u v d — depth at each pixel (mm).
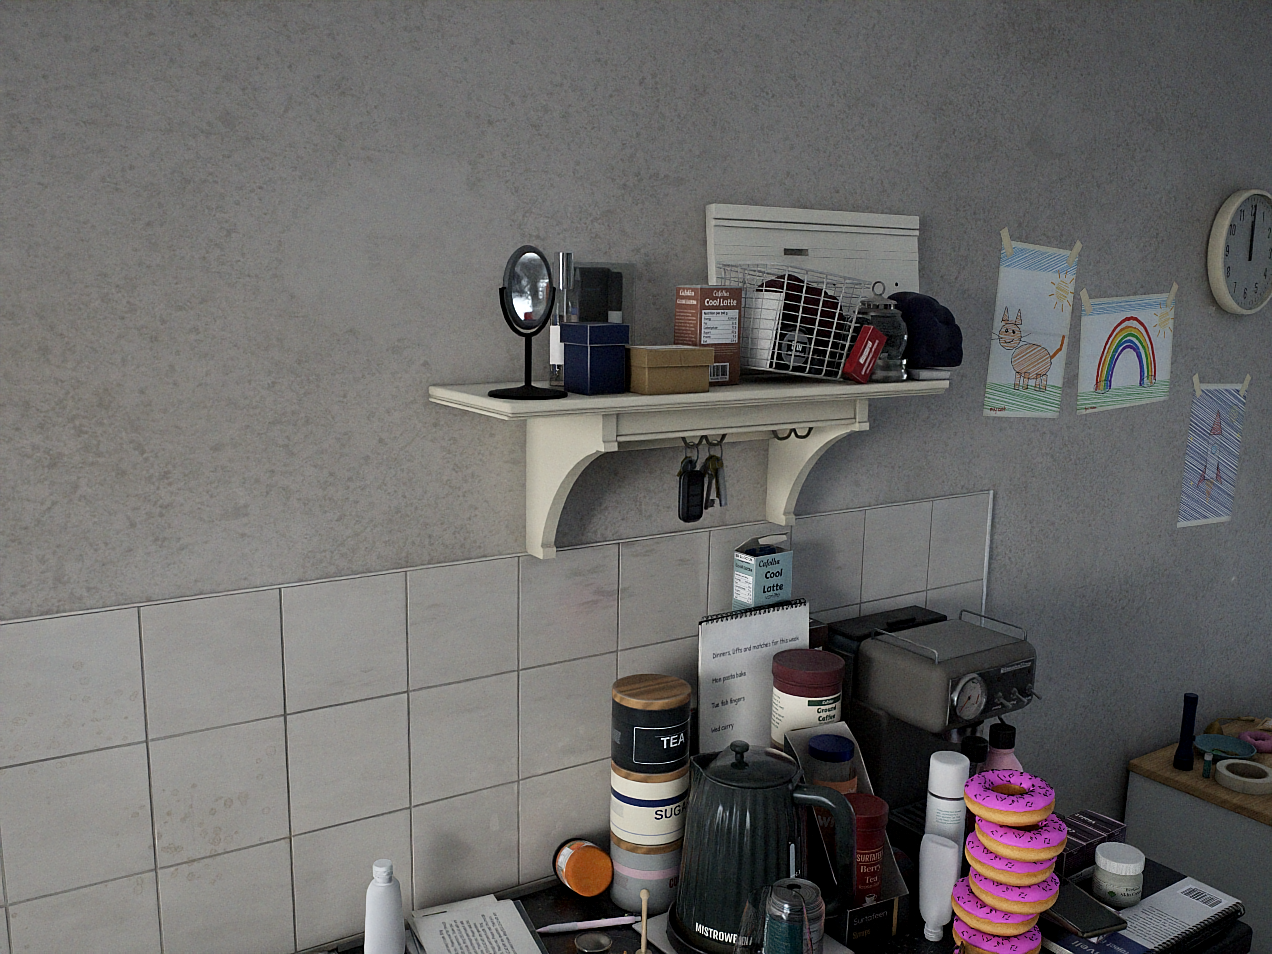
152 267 1216
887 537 1892
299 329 1314
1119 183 2103
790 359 1509
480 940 1430
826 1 1660
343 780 1422
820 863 1512
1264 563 2617
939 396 1920
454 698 1491
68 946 1267
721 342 1461
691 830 1442
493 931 1450
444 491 1446
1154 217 2178
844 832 1395
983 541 2030
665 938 1484
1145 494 2303
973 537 2014
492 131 1406
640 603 1634
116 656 1250
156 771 1293
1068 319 2078
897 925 1508
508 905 1511
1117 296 2151
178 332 1241
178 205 1220
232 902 1366
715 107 1582
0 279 1138
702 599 1695
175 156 1211
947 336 1645
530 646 1543
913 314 1627
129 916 1300
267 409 1308
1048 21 1930
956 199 1871
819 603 1830
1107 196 2089
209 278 1250
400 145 1345
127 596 1254
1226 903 1521
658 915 1537
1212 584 2502
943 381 1613
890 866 1540
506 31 1396
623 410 1333
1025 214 1971
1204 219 2272
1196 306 2302
